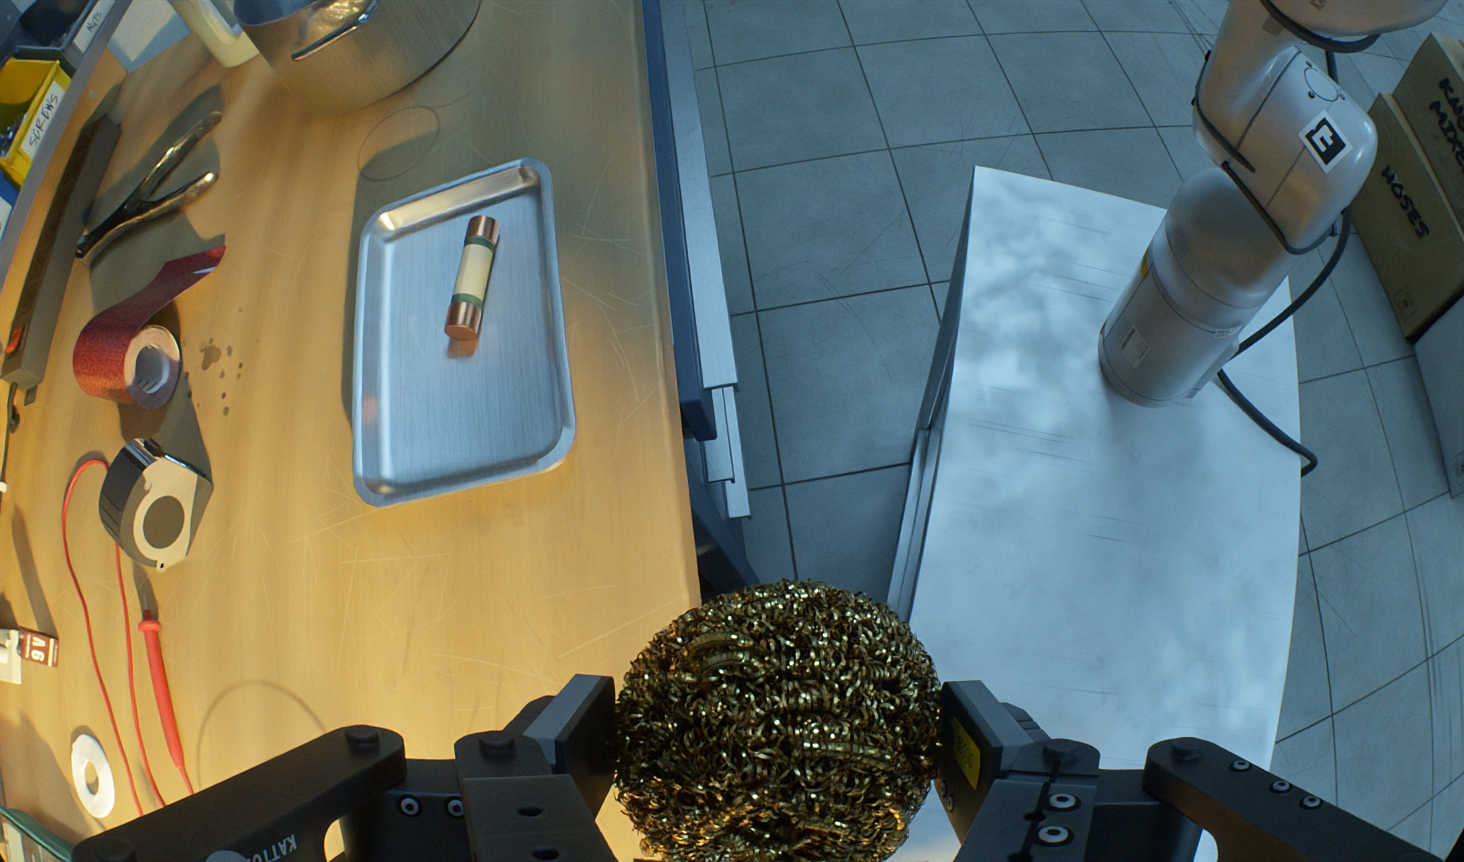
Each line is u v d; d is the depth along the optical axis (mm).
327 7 444
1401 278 1184
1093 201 628
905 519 1135
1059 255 613
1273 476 516
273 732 378
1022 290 606
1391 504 1105
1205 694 469
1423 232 1063
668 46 770
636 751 122
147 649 392
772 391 1387
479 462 417
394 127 534
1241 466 525
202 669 398
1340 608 1064
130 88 686
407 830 86
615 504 402
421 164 512
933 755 119
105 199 602
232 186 551
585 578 390
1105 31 1611
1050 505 542
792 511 1305
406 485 417
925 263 1436
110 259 560
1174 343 463
